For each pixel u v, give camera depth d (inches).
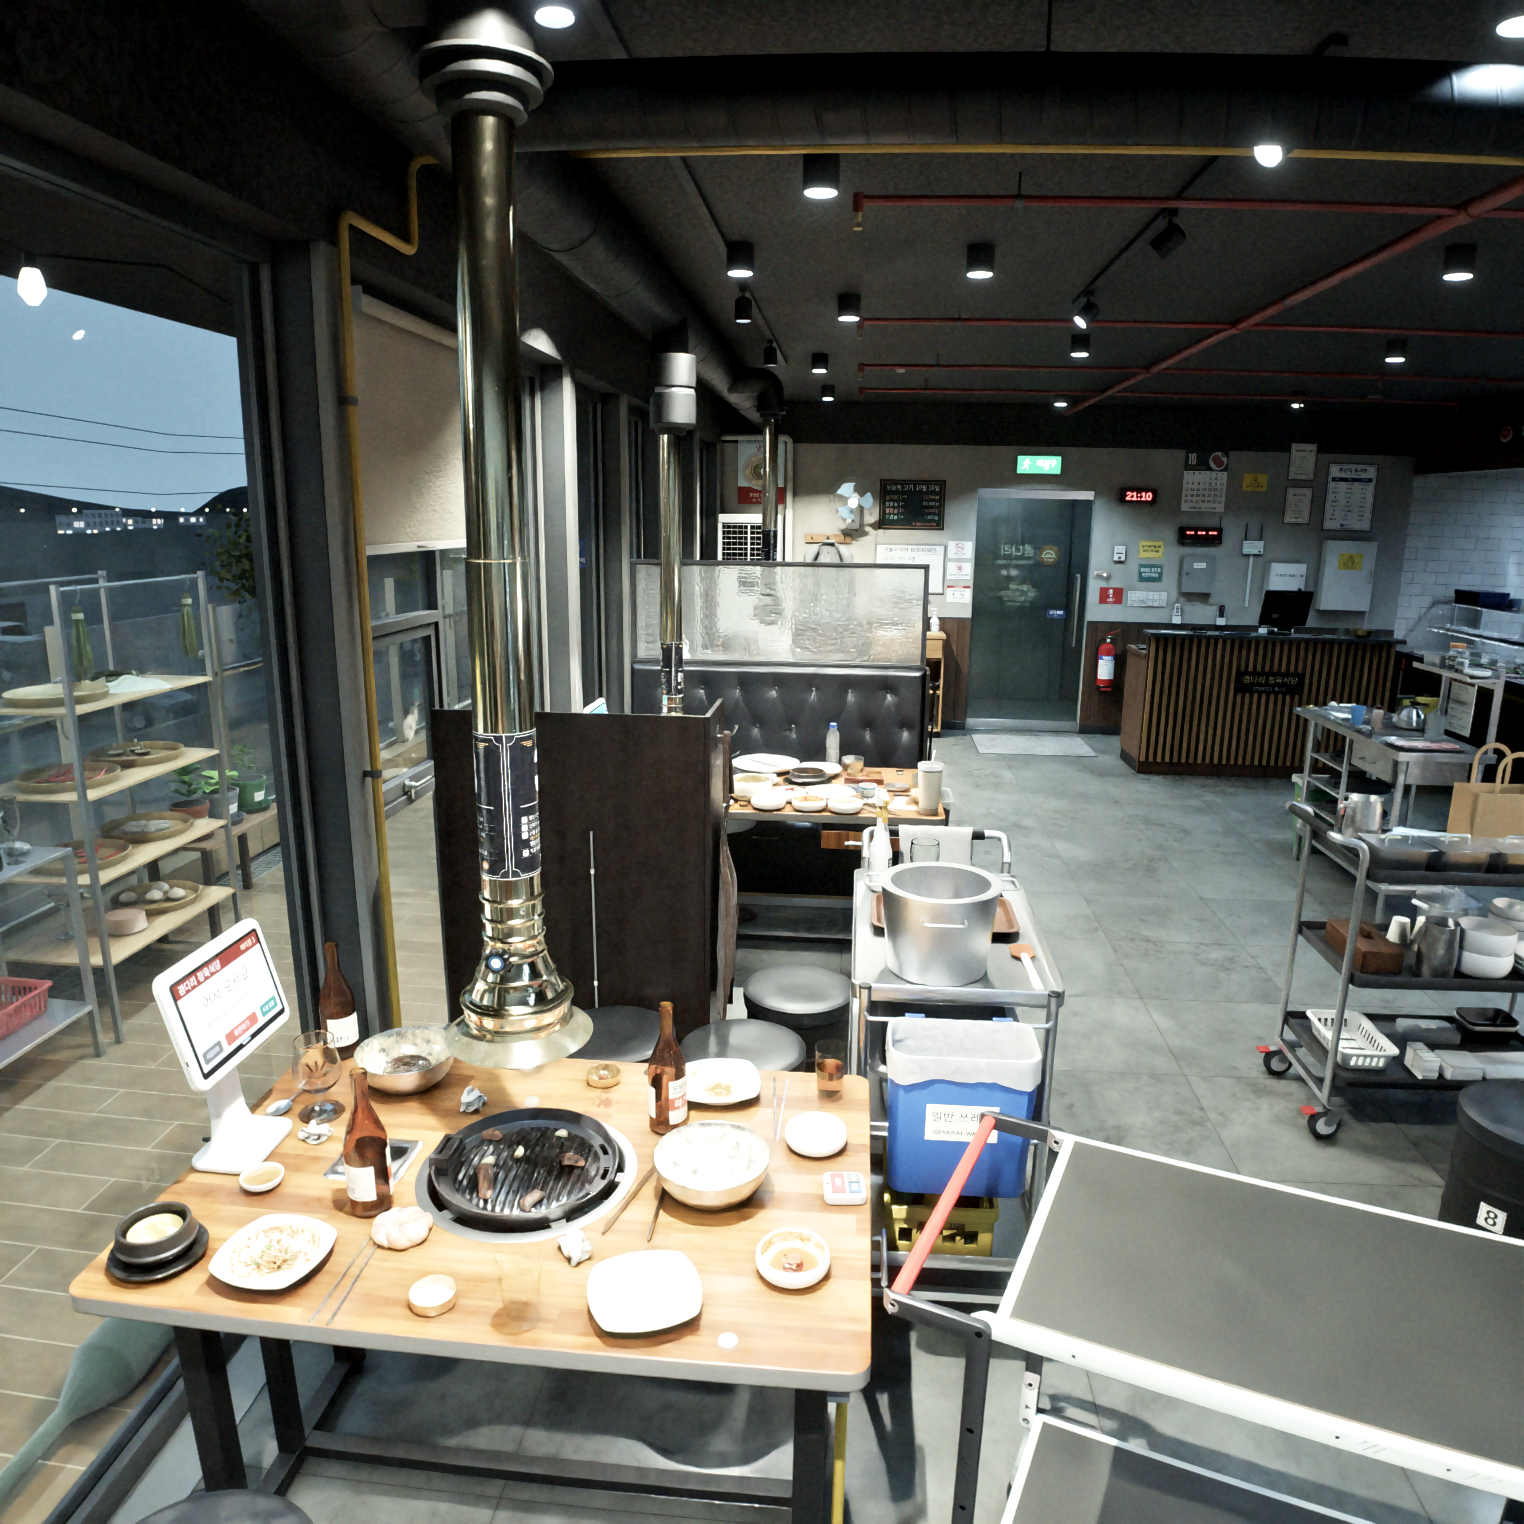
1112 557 351.39
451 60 53.00
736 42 82.06
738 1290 60.93
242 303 92.55
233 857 170.59
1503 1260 57.82
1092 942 184.82
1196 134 71.53
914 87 70.92
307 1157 72.69
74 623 133.90
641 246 131.00
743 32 80.25
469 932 122.48
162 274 161.71
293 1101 79.69
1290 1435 82.98
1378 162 104.29
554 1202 67.89
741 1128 72.60
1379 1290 55.78
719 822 125.26
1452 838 120.40
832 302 185.91
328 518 96.42
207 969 69.14
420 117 72.29
